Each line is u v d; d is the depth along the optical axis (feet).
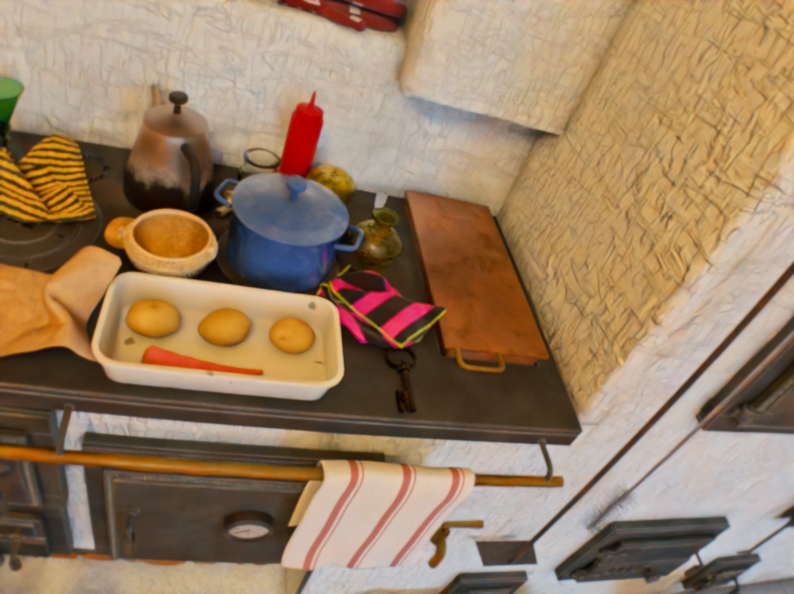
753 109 2.144
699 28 2.456
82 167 3.069
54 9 2.788
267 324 2.733
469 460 3.068
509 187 3.979
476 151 3.747
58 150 3.006
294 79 3.254
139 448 2.504
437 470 2.624
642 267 2.659
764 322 2.615
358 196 3.756
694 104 2.452
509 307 3.274
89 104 3.167
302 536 2.769
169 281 2.527
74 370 2.246
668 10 2.661
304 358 2.657
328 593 4.170
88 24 2.872
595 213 3.053
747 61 2.187
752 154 2.132
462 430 2.713
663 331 2.539
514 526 3.766
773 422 2.946
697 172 2.399
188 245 2.848
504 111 3.314
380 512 2.649
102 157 3.228
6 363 2.163
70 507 2.922
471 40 3.000
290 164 3.293
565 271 3.251
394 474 2.536
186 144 2.851
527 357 3.041
